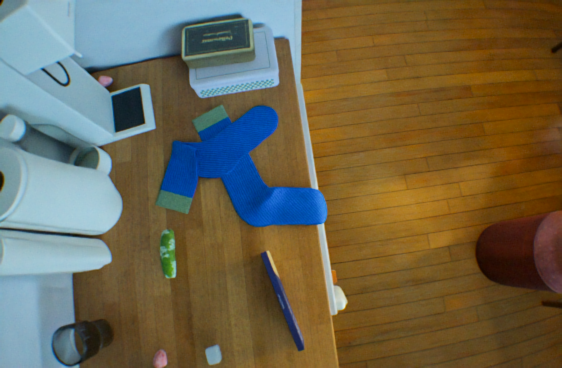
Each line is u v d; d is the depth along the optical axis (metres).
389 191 1.581
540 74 1.705
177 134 0.703
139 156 0.694
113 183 0.683
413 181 1.588
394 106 1.681
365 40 1.777
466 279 1.473
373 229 1.542
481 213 1.540
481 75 1.709
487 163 1.596
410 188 1.581
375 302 1.468
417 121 1.658
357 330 1.443
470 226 1.528
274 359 0.594
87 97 0.599
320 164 1.623
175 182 0.673
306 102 1.702
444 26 1.788
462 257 1.497
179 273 0.636
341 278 1.497
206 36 0.635
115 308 0.623
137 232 0.657
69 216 0.515
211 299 0.623
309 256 0.635
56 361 0.538
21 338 0.463
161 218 0.662
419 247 1.516
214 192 0.670
